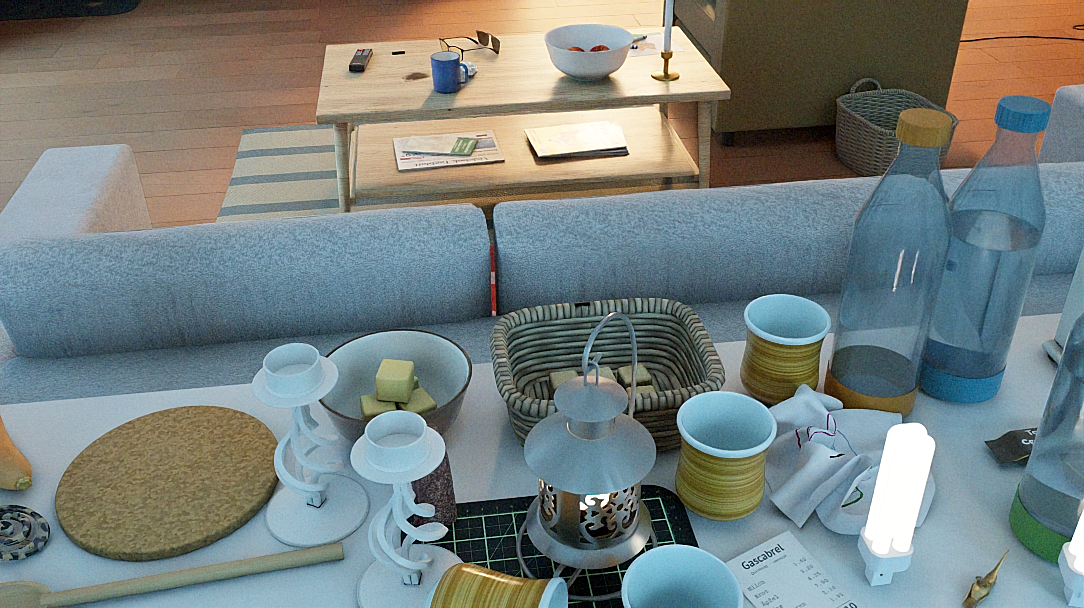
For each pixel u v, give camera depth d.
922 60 3.413
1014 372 1.008
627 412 0.860
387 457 0.680
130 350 1.215
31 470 0.881
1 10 5.082
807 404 0.882
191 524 0.827
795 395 0.889
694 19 3.650
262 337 1.233
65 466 0.908
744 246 1.254
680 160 3.030
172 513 0.838
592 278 1.242
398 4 5.096
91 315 1.176
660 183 3.288
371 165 3.030
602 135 3.157
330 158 3.491
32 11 5.059
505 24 4.787
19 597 0.772
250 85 4.130
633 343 0.768
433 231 1.250
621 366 1.010
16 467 0.868
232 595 0.779
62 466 0.908
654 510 0.846
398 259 1.214
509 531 0.828
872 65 3.396
